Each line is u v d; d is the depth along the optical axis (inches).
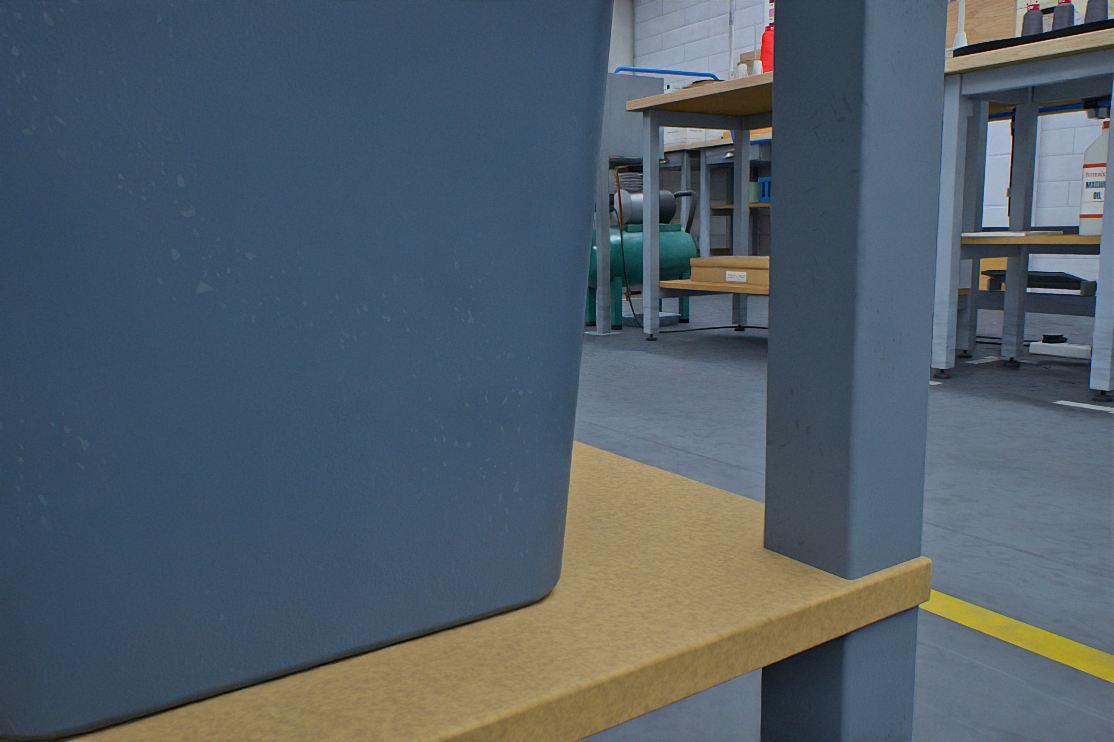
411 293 11.39
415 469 11.93
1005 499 48.81
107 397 9.65
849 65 13.41
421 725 10.43
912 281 14.35
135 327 9.66
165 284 9.75
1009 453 58.42
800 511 15.15
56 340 9.27
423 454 11.95
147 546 10.19
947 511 46.97
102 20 8.94
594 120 12.54
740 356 103.85
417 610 12.38
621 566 15.21
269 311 10.43
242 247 10.12
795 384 14.95
